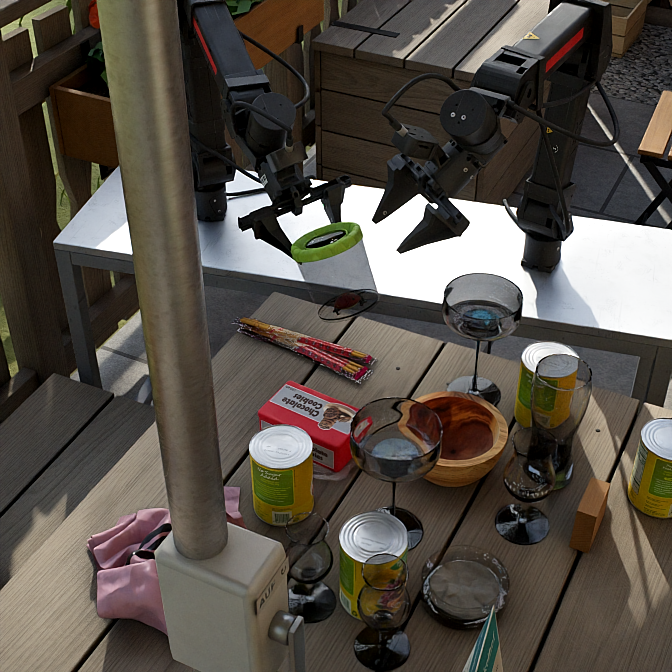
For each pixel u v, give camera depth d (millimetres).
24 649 1193
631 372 2713
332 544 1311
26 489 1802
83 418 1927
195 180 1847
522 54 1425
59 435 1892
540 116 1454
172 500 789
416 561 1290
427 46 2914
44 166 2258
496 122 1371
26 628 1215
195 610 843
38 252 2223
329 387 1537
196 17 1609
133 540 1271
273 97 1478
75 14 2231
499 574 1274
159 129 598
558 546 1307
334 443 1377
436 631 1211
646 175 3477
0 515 1753
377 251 1838
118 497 1372
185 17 1682
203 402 730
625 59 4176
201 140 1801
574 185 1714
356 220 1915
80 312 1952
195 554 817
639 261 1814
